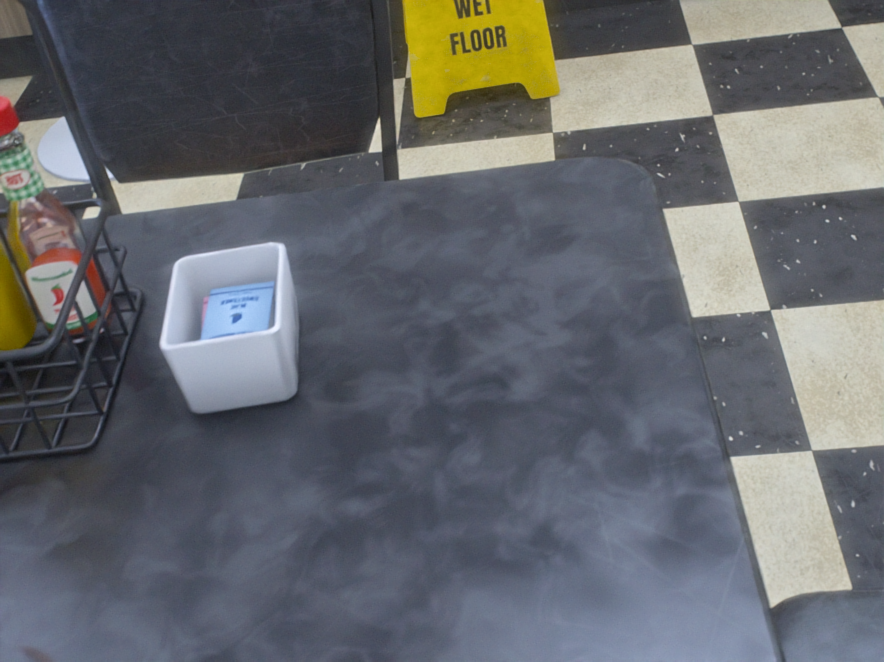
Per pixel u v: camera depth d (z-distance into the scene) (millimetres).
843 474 1558
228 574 580
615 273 722
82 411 680
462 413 645
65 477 651
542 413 636
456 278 741
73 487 644
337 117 1275
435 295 730
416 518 591
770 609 522
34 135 2644
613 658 513
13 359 620
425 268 754
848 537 1478
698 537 557
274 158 1301
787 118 2253
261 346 644
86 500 634
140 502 627
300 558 582
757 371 1731
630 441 611
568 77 2501
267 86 1260
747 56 2461
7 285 711
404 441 635
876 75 2329
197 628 557
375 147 2389
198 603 569
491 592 549
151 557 596
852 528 1488
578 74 2505
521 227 774
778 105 2294
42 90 2819
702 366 649
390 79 1269
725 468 588
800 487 1551
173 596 574
